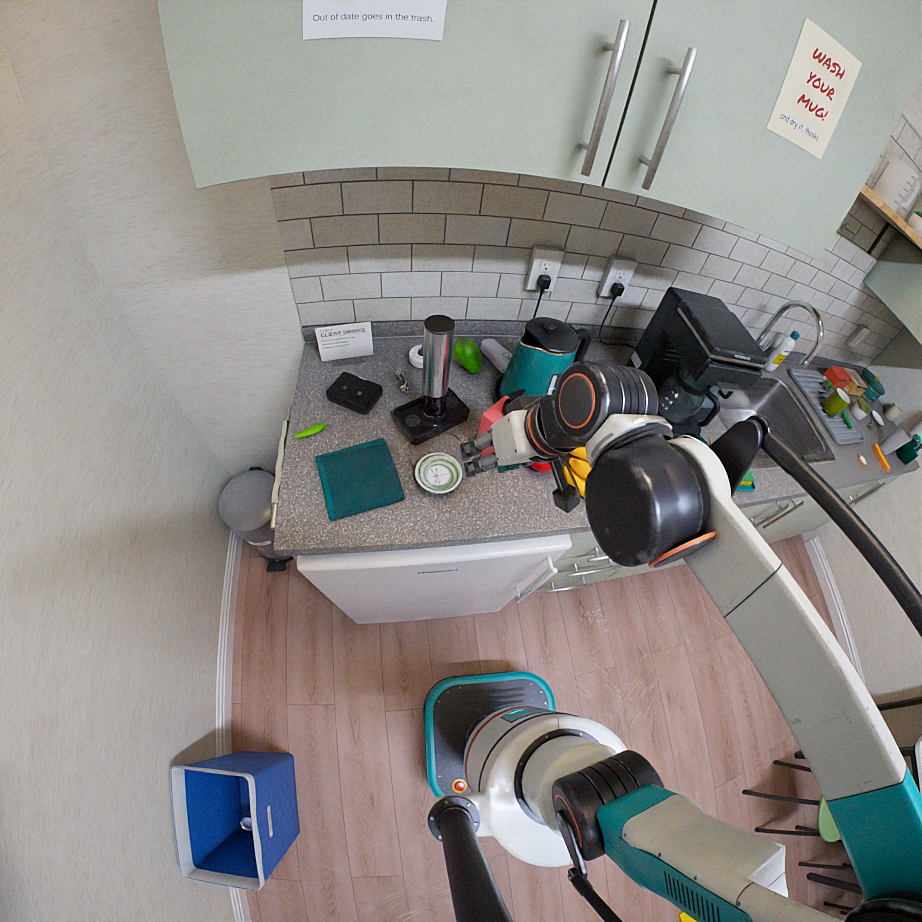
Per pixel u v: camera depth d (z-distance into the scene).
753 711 1.257
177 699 0.880
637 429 0.259
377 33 0.238
